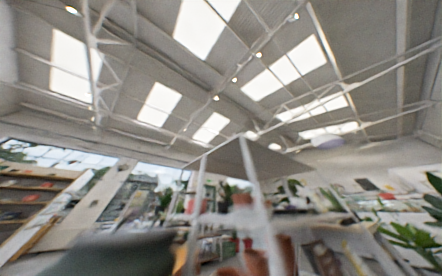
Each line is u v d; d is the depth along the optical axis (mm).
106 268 211
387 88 3401
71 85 3667
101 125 4629
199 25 2690
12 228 1631
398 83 3146
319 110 4739
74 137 3983
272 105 4908
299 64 3161
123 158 4638
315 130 6252
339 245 734
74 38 2917
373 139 6178
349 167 6426
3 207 1692
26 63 3164
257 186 306
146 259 244
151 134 5502
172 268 271
